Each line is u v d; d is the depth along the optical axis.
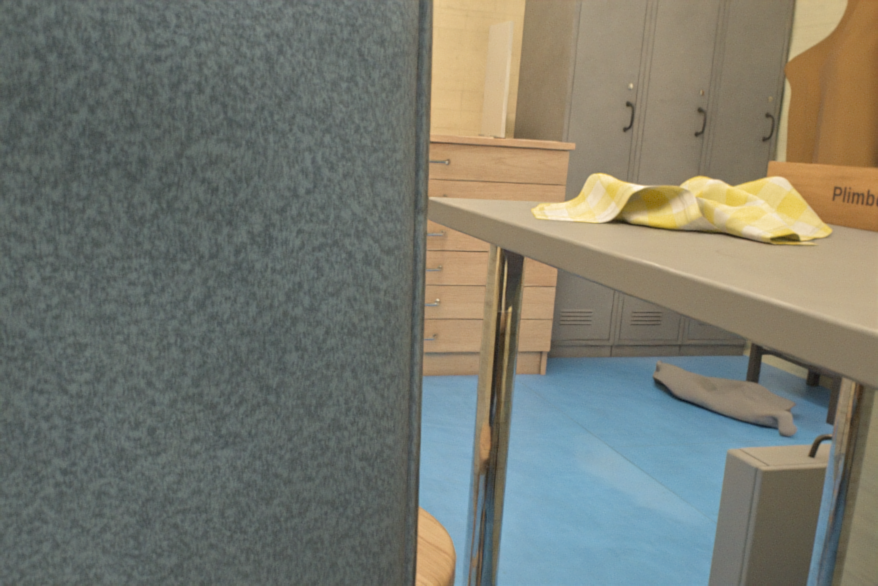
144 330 0.383
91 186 0.366
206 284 0.391
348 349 0.418
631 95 3.216
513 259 0.904
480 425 0.946
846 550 1.119
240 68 0.381
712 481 2.219
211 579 0.403
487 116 3.286
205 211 0.384
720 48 3.278
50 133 0.356
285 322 0.405
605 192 0.797
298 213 0.401
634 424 2.626
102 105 0.360
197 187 0.381
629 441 2.473
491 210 0.836
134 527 0.386
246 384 0.403
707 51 3.266
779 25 3.329
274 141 0.391
